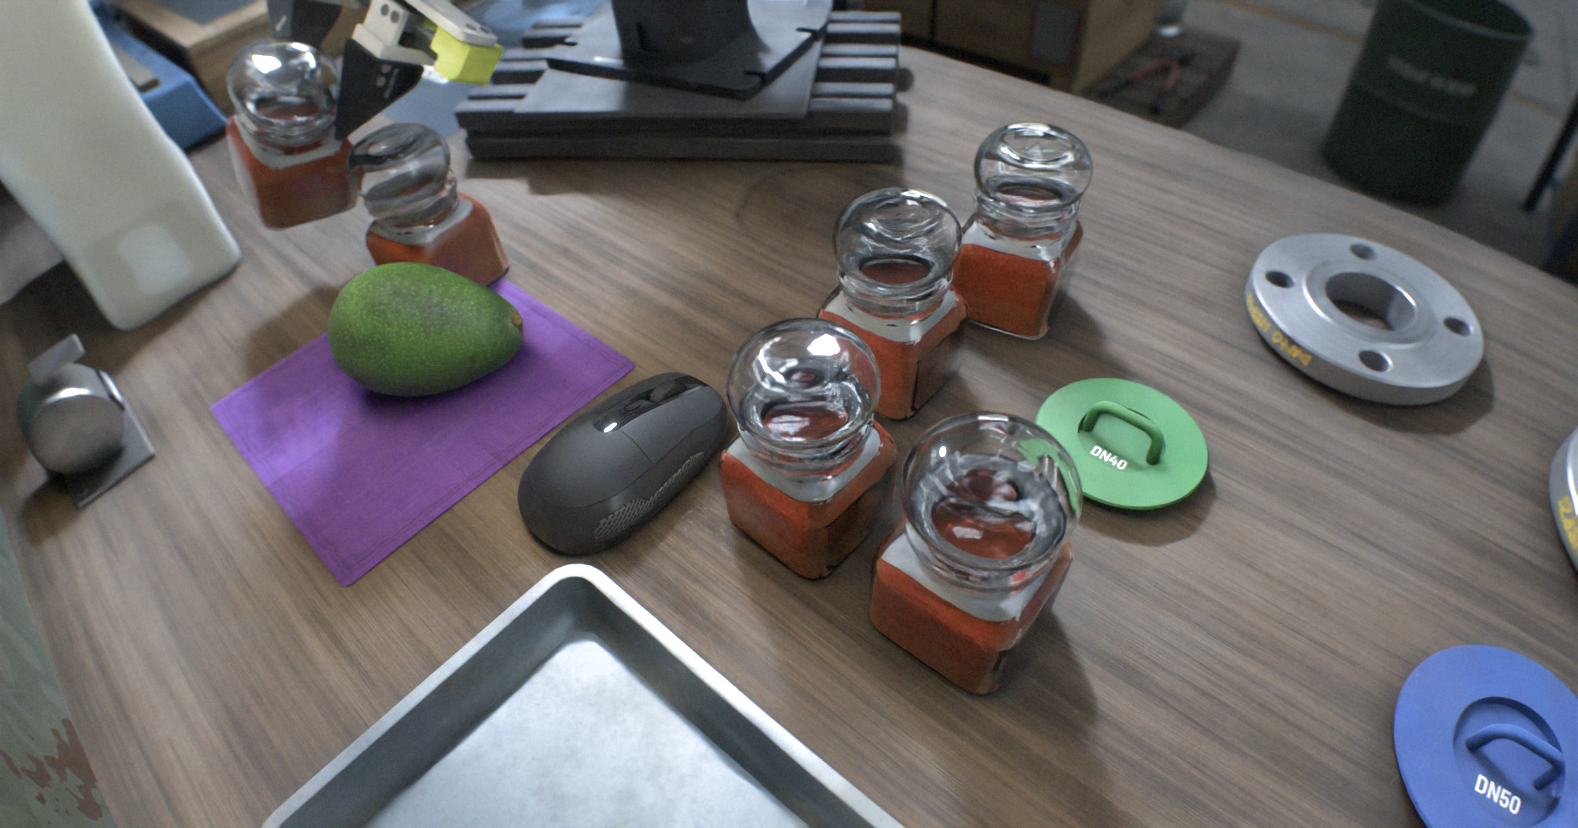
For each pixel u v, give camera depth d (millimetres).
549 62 570
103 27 760
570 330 441
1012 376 399
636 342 433
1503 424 358
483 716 290
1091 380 376
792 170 545
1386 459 349
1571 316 408
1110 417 366
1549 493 328
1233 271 447
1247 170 520
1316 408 373
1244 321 418
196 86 617
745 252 484
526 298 463
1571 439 321
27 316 497
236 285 497
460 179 565
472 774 275
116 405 381
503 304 390
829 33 604
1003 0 2006
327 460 385
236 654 314
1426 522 324
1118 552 327
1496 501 328
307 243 524
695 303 453
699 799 266
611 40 578
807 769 252
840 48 578
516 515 358
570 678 299
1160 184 511
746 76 521
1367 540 321
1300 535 326
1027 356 408
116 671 309
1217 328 415
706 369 415
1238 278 442
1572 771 229
